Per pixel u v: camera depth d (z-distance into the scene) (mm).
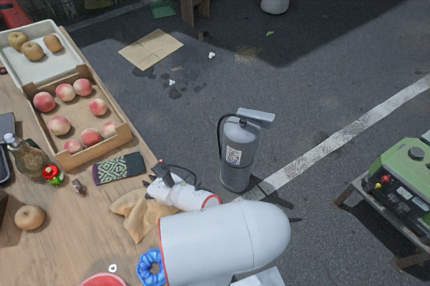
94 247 1048
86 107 1392
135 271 1005
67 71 1445
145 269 989
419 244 1571
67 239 1063
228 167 1805
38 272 1004
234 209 495
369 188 1679
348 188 1806
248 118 1514
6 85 1474
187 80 2645
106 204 1136
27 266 1015
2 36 1589
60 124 1252
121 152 1266
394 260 1808
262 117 1443
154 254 1008
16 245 1053
